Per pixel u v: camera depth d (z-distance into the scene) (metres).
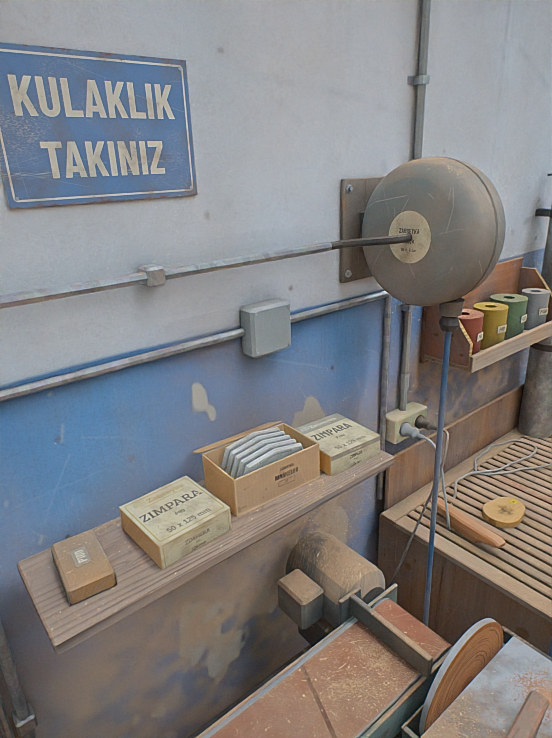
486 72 1.280
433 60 1.149
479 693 0.914
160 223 0.845
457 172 0.904
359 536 1.471
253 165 0.927
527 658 0.973
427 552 1.340
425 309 1.364
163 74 0.780
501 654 0.984
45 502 0.846
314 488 0.941
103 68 0.726
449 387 1.569
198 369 0.968
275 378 1.100
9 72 0.658
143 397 0.910
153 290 0.868
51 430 0.821
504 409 1.757
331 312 1.155
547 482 1.531
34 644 0.902
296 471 0.929
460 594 1.286
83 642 0.967
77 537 0.794
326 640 0.986
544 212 1.596
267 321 0.985
